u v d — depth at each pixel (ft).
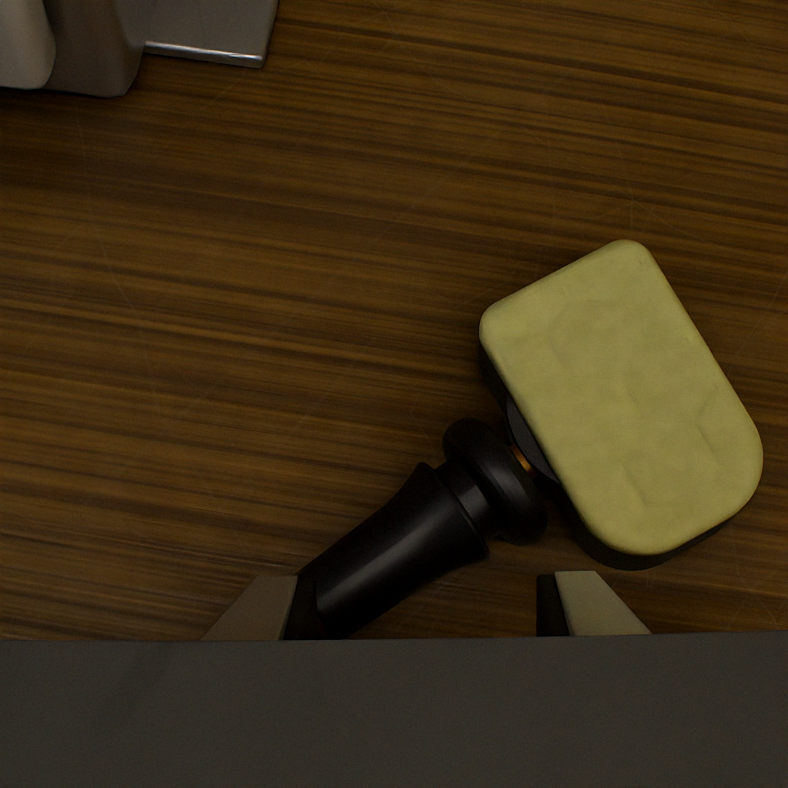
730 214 0.697
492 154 0.703
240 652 0.305
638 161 0.705
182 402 0.655
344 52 0.720
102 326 0.666
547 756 0.254
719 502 0.588
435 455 0.651
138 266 0.677
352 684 0.288
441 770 0.250
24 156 0.694
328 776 0.249
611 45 0.727
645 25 0.733
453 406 0.659
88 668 0.297
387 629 0.624
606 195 0.698
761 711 0.269
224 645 0.309
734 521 0.645
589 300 0.613
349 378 0.662
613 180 0.701
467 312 0.675
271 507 0.640
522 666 0.295
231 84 0.712
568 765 0.251
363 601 0.591
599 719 0.269
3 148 0.695
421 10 0.730
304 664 0.298
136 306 0.670
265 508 0.640
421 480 0.601
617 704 0.275
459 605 0.628
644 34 0.731
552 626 0.471
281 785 0.246
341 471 0.647
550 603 0.493
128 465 0.644
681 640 0.306
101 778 0.248
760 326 0.678
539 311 0.612
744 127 0.714
